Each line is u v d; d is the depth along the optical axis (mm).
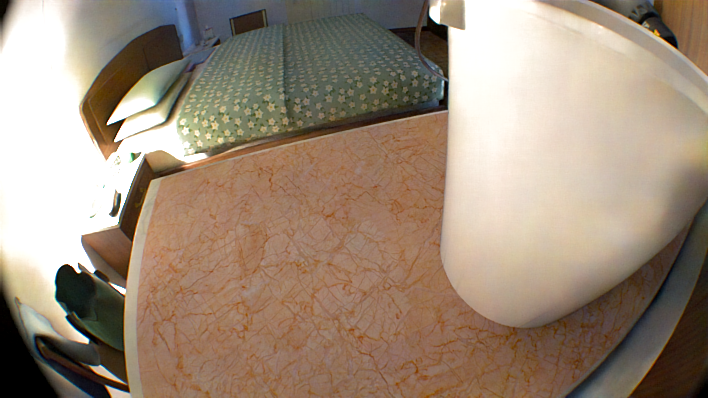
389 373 194
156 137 1064
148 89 1054
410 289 261
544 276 137
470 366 192
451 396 170
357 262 287
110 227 639
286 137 1310
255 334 217
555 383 154
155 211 331
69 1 395
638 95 56
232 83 1300
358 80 1283
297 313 240
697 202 55
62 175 451
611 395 84
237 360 190
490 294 195
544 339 197
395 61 1439
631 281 215
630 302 193
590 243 101
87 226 601
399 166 400
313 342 217
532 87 92
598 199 87
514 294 170
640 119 59
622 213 81
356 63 1434
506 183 130
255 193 365
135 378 123
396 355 208
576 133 83
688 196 55
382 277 273
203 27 2785
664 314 128
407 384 184
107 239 672
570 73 75
